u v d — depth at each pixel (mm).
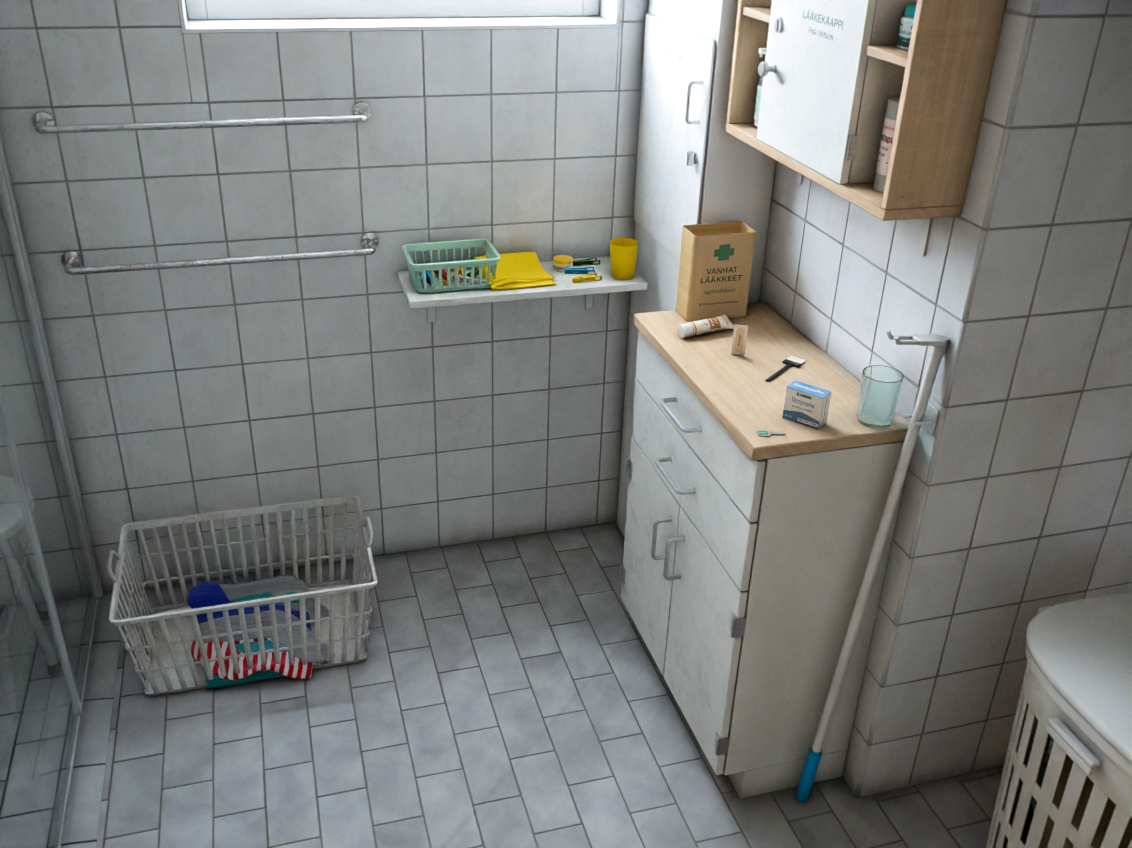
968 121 1590
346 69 2294
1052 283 1704
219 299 2450
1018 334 1734
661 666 2387
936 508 1868
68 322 2378
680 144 2291
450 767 2242
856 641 2061
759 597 1931
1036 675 1724
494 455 2860
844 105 1700
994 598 2025
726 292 2225
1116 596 1849
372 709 2386
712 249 2168
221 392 2557
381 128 2373
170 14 2150
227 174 2328
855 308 1996
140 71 2183
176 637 2576
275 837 2071
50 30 2104
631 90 2497
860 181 1747
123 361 2455
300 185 2382
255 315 2492
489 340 2695
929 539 1899
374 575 2413
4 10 2066
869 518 1916
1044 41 1495
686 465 2103
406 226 2495
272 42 2228
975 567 1969
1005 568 1994
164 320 2437
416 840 2074
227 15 2288
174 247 2367
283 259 2365
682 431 2006
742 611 1938
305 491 2748
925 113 1563
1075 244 1680
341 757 2257
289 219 2410
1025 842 1905
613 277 2538
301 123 2241
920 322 1802
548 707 2407
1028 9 1477
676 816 2144
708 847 2079
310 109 2312
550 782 2213
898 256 1843
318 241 2452
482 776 2222
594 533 3028
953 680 2106
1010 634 2090
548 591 2785
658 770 2250
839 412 1889
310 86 2290
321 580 2765
